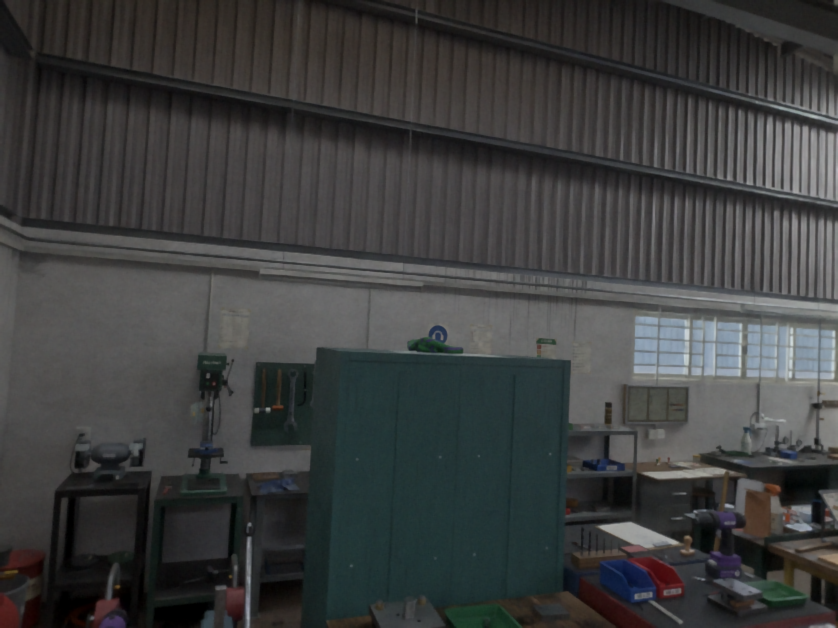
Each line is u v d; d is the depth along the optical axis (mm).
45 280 3844
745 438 5804
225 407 4211
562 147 5446
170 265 4110
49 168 4010
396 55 4898
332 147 4704
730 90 6038
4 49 3687
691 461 5653
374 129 4809
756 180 6292
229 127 4416
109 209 4112
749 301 6017
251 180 4457
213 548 4156
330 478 1910
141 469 4010
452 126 5055
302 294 4426
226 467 4202
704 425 5761
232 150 4414
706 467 5394
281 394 4335
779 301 6166
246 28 4475
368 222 4768
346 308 4541
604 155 5632
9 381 3759
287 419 4293
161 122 4254
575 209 5473
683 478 4892
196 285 4166
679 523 4902
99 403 3932
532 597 2058
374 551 1907
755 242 5661
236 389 4241
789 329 6223
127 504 3974
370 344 4600
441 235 5014
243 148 4463
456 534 2007
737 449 5902
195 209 4312
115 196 4147
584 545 2457
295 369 4376
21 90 3950
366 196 4786
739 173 6213
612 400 5387
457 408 2024
